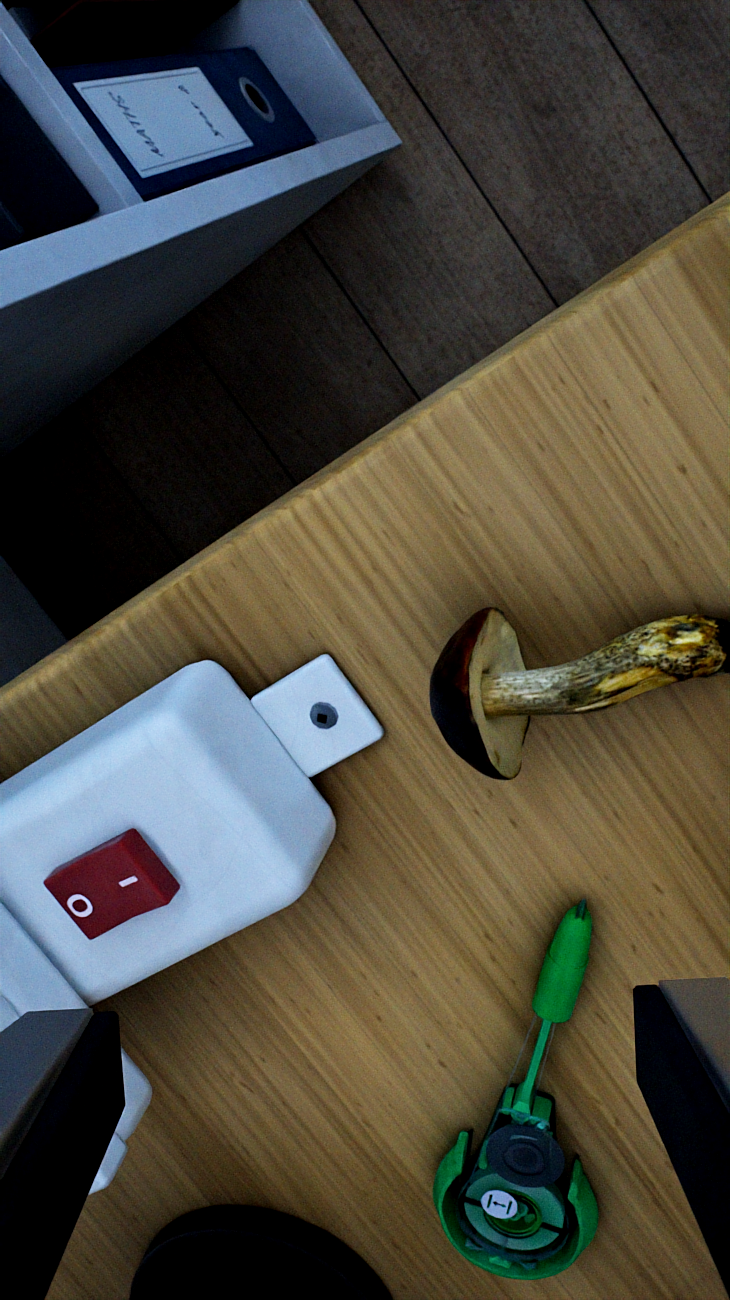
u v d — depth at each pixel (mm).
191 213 605
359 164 866
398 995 358
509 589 305
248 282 1064
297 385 1086
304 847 317
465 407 292
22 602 1144
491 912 341
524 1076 358
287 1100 383
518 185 984
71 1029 102
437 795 331
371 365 1064
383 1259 398
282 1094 383
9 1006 314
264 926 361
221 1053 383
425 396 1063
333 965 360
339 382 1076
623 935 333
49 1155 85
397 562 310
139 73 750
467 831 333
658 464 286
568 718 314
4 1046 99
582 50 938
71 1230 89
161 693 315
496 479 296
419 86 975
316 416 1092
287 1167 393
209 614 328
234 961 368
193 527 1160
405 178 1002
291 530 314
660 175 956
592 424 286
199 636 331
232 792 306
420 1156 378
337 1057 372
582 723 314
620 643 289
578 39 936
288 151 882
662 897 326
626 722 311
